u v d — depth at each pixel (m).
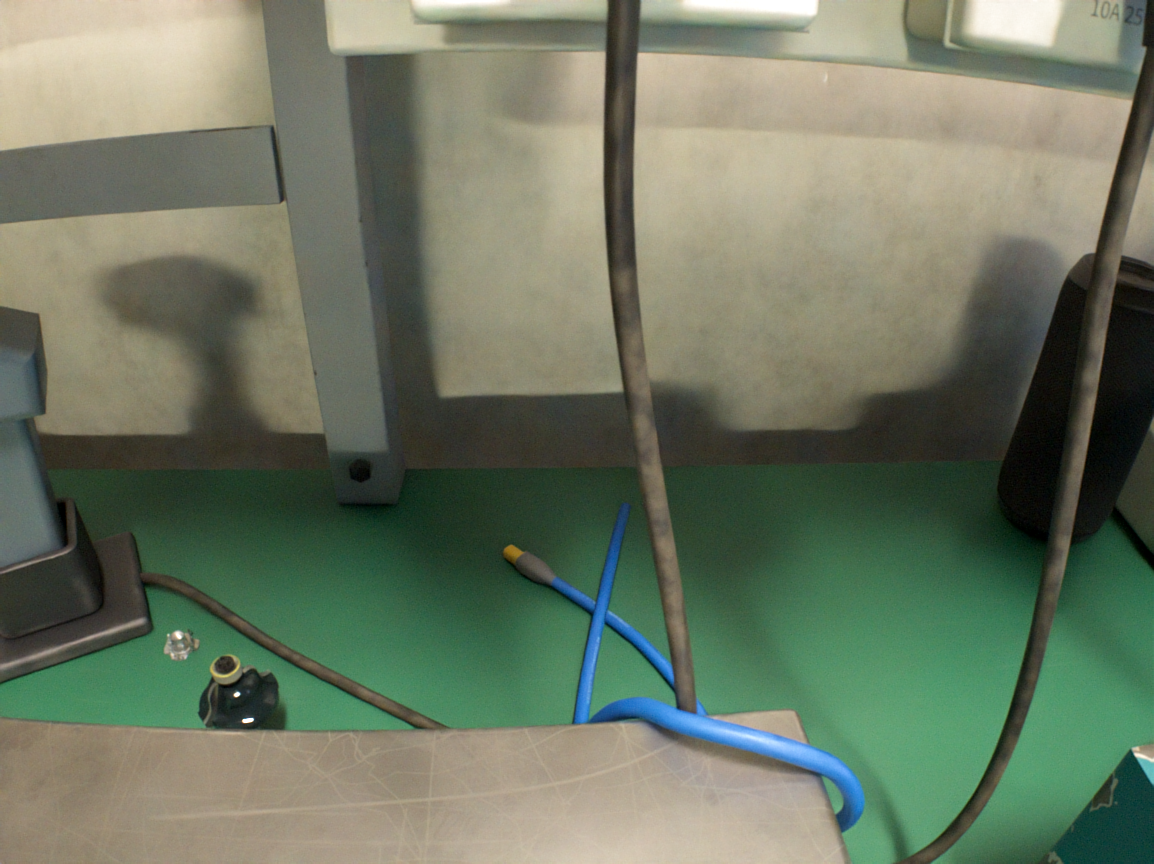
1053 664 0.371
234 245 0.515
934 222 0.524
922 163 0.501
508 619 0.405
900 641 0.390
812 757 0.202
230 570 0.431
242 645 0.382
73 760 0.200
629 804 0.199
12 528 0.342
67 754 0.201
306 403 0.586
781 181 0.507
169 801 0.192
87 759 0.201
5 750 0.199
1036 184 0.509
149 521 0.466
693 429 0.612
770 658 0.382
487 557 0.447
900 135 0.491
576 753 0.213
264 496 0.493
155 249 0.513
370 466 0.468
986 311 0.564
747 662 0.380
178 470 0.516
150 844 0.180
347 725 0.342
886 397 0.603
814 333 0.570
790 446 0.625
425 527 0.470
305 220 0.386
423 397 0.587
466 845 0.188
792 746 0.202
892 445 0.629
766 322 0.564
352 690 0.354
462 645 0.388
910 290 0.553
